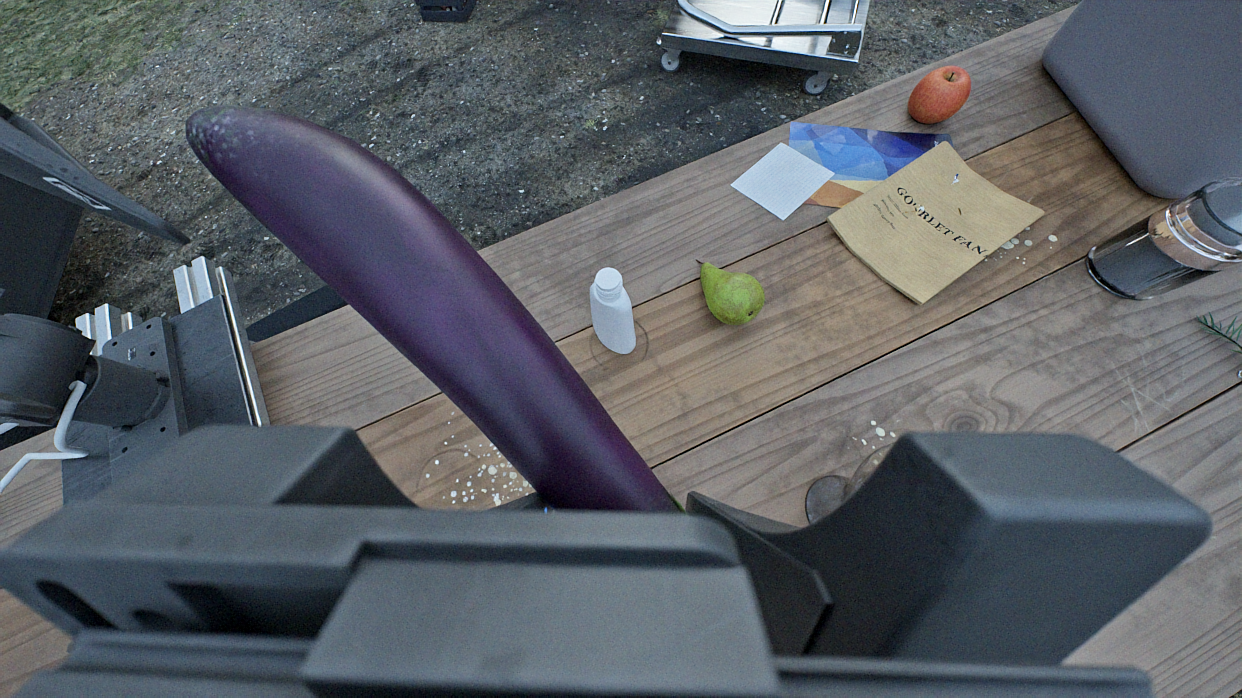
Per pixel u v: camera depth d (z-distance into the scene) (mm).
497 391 119
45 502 439
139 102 1965
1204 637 318
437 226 125
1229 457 364
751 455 399
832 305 452
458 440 428
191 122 114
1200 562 337
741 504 383
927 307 442
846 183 511
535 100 1735
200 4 2267
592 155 1588
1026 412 393
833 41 1395
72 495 391
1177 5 411
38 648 384
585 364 449
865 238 474
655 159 1554
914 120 543
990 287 445
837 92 1611
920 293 436
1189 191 439
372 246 116
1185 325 412
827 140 541
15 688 373
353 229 116
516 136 1661
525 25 1942
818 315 449
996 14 1710
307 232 118
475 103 1758
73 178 115
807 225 494
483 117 1721
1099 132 497
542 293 488
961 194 486
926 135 530
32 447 465
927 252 460
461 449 424
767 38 1497
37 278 1305
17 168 120
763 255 483
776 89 1644
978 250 449
